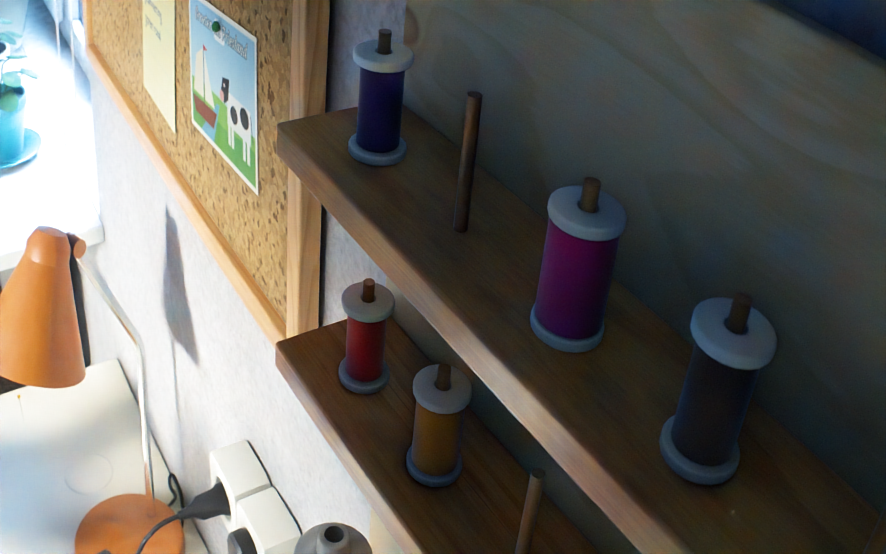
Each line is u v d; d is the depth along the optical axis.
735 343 0.238
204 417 0.964
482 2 0.377
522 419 0.291
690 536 0.239
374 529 0.585
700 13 0.278
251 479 0.797
